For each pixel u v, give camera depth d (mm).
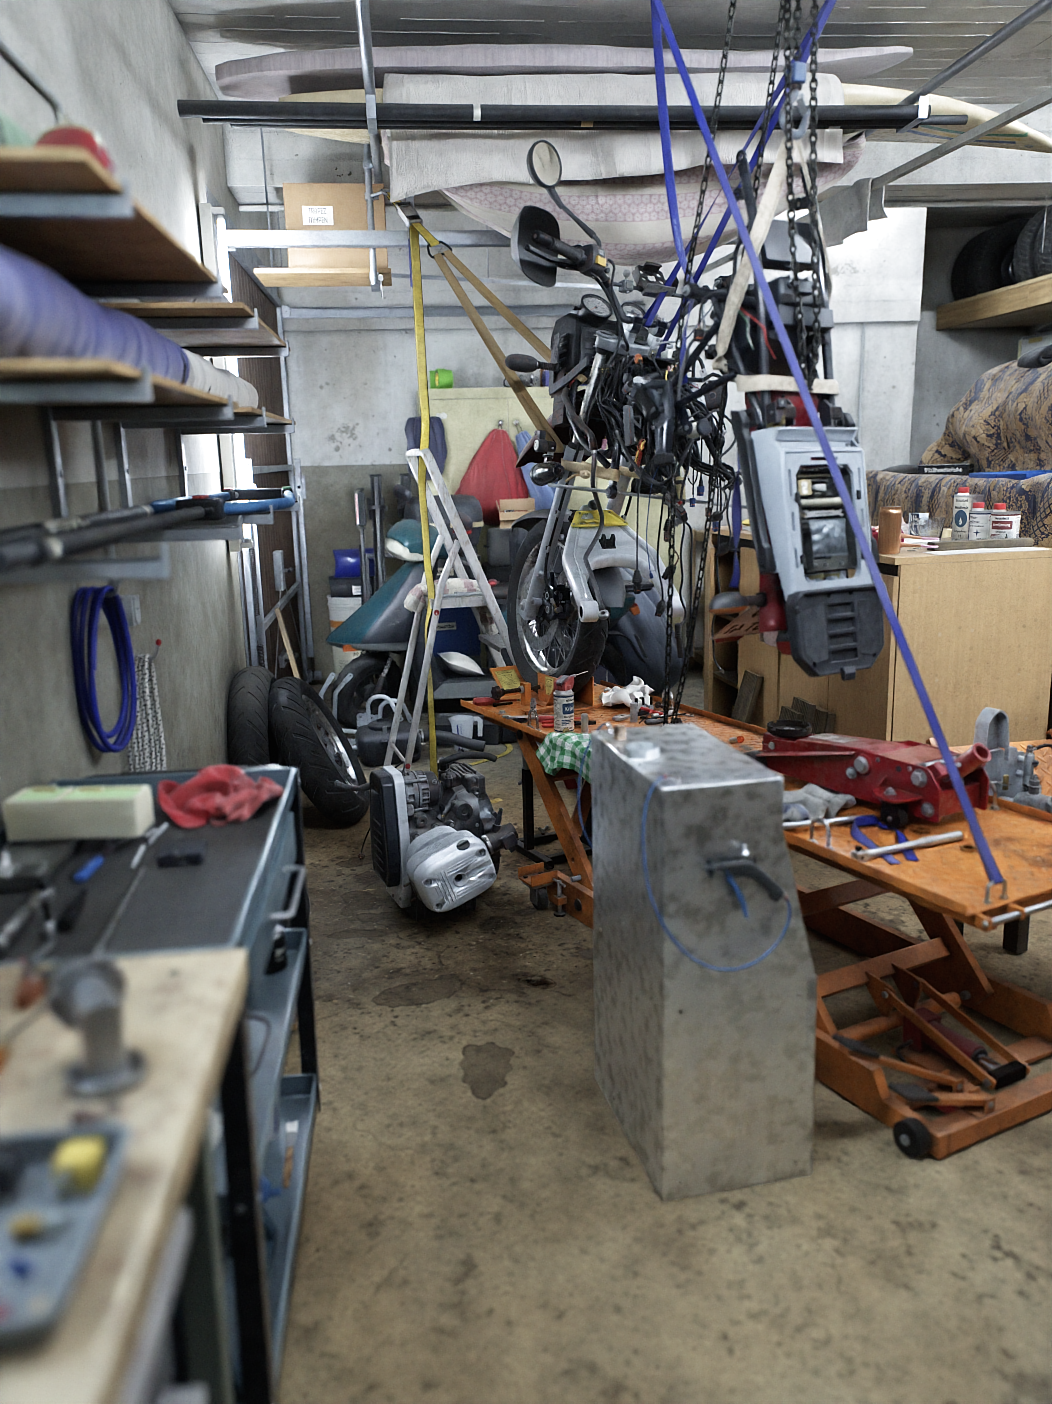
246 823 1941
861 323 7063
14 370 1352
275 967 2109
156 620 3082
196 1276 1269
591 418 3731
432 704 4682
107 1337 713
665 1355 1805
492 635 4945
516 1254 2034
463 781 3519
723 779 2030
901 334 7105
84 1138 882
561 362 3639
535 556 4070
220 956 1246
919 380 8185
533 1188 2212
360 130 3999
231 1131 1398
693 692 6675
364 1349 1832
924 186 5211
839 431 2624
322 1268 2014
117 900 1616
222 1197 1423
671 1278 1968
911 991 2720
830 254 6918
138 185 3148
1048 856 2398
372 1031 2826
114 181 1434
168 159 3596
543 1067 2641
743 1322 1869
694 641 7348
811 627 2533
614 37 4146
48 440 2207
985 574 3703
